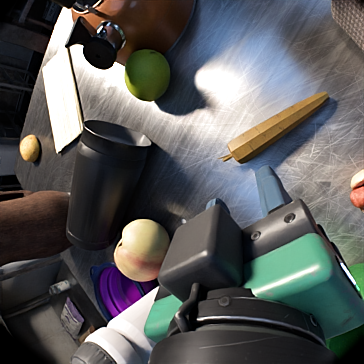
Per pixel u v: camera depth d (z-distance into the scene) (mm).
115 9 233
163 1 242
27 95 2301
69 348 1612
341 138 209
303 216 69
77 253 457
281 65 236
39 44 1487
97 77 401
